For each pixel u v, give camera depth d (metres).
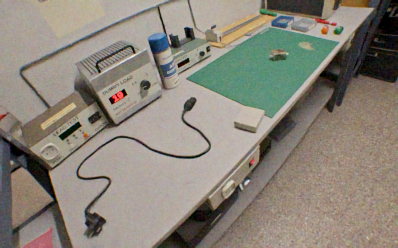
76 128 0.570
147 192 0.457
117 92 0.591
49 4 0.547
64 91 0.686
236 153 0.496
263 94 0.635
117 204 0.444
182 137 0.565
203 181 0.456
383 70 1.766
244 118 0.546
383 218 1.002
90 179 0.509
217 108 0.628
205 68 0.812
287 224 1.090
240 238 1.086
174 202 0.429
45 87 0.633
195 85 0.740
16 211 1.444
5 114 1.018
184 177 0.472
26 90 0.596
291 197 1.202
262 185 1.074
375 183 1.143
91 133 0.617
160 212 0.417
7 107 0.578
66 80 0.676
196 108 0.645
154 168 0.504
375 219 1.005
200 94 0.695
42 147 0.509
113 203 0.448
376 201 1.069
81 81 0.718
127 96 0.621
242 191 1.071
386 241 0.930
